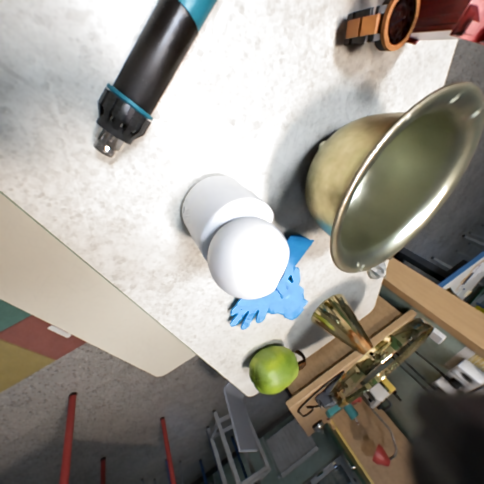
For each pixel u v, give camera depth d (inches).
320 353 38.69
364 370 17.58
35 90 6.66
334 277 22.97
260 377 21.24
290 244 15.32
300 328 26.40
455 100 8.15
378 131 8.87
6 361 39.76
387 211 13.94
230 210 8.17
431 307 35.74
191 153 9.71
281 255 7.00
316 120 11.66
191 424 98.66
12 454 54.98
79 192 8.61
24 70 6.36
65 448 44.56
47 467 65.27
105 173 8.66
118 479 95.34
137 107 6.78
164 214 10.70
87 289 22.71
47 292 21.01
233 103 9.37
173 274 13.01
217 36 7.91
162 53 6.46
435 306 35.68
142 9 6.74
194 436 109.36
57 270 20.30
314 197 11.20
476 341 31.22
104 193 9.03
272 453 160.63
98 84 7.21
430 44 12.29
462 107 8.69
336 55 10.24
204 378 79.66
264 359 21.95
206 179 10.05
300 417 42.91
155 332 31.06
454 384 35.50
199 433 110.29
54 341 42.02
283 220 14.73
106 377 55.07
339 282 24.22
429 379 45.33
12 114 6.72
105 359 51.42
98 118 6.98
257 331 21.81
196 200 9.36
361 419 74.42
